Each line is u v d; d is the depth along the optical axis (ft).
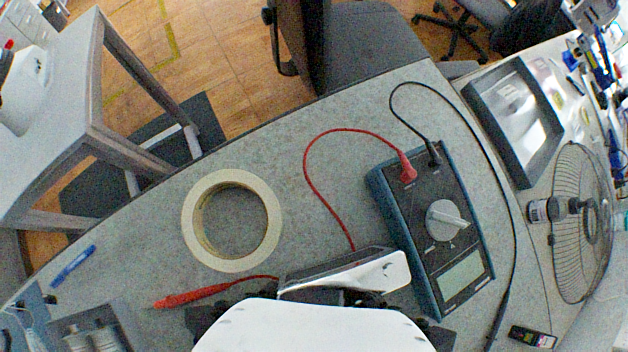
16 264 2.130
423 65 0.983
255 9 4.193
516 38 2.629
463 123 0.933
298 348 0.219
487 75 1.206
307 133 0.865
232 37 3.988
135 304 0.680
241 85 3.767
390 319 0.340
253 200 0.802
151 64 3.775
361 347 0.229
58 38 0.883
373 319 0.335
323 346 0.227
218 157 0.824
